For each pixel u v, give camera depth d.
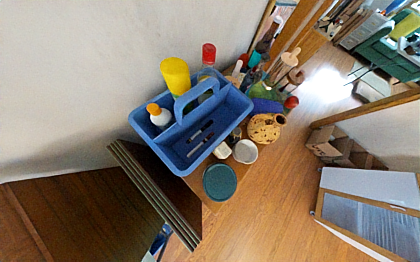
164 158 0.226
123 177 0.354
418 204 0.685
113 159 0.395
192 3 0.213
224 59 0.460
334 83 2.197
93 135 0.264
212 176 0.266
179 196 0.313
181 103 0.183
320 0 0.860
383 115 1.039
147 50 0.215
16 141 0.171
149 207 0.344
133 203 0.310
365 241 0.771
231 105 0.396
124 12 0.156
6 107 0.141
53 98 0.167
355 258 1.129
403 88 2.650
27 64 0.130
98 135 0.274
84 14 0.133
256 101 0.428
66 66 0.153
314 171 1.405
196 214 0.312
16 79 0.131
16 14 0.106
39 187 0.188
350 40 2.619
